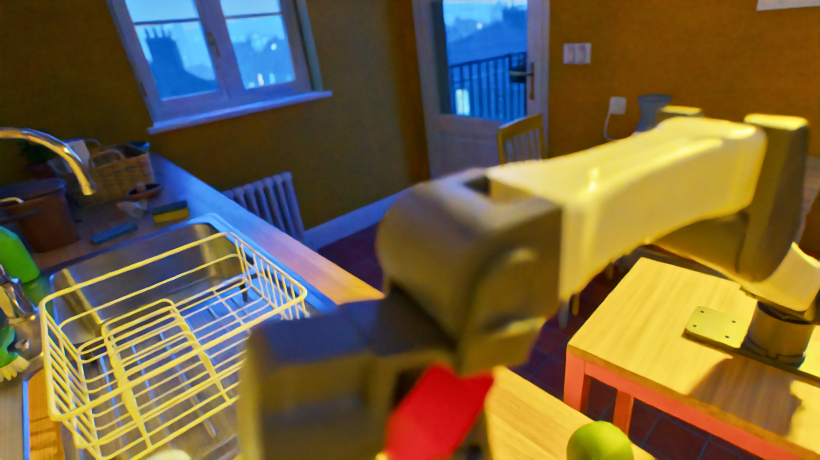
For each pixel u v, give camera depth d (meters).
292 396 0.158
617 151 0.240
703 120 0.289
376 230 3.158
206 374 0.642
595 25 2.038
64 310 0.911
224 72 2.419
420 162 3.437
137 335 0.748
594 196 0.197
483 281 0.162
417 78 3.097
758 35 1.608
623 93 2.061
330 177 2.921
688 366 0.541
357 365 0.170
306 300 0.788
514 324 0.174
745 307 0.631
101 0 1.872
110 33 1.922
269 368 0.153
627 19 1.924
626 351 0.576
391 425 0.186
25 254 0.952
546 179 0.208
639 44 1.926
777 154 0.257
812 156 1.608
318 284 0.840
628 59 1.985
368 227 3.219
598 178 0.209
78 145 1.377
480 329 0.165
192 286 1.212
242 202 2.413
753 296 0.503
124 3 2.042
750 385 0.505
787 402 0.479
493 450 0.211
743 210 0.283
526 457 0.468
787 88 1.602
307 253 0.964
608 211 0.209
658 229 0.245
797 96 1.590
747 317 0.611
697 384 0.514
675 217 0.251
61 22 1.802
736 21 1.641
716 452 1.368
